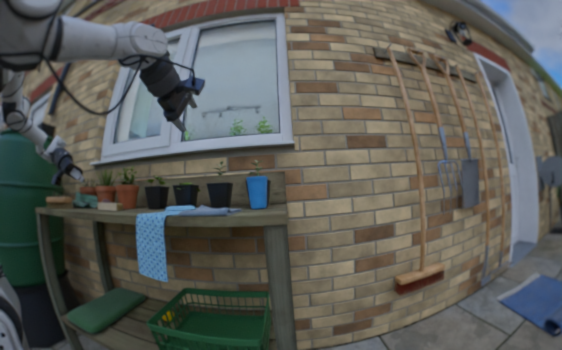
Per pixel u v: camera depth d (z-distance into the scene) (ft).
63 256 1.751
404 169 2.748
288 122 2.900
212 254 2.450
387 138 2.791
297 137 2.713
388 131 2.809
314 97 2.804
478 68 3.283
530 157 3.255
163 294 2.292
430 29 3.292
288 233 2.545
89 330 0.925
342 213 2.625
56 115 2.495
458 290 2.541
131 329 1.357
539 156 3.108
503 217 2.551
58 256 1.565
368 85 2.892
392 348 1.965
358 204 2.640
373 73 2.947
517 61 3.798
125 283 2.245
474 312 1.964
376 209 2.656
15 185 0.840
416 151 2.513
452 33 3.385
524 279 1.887
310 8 3.089
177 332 1.178
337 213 2.609
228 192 2.080
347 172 2.688
